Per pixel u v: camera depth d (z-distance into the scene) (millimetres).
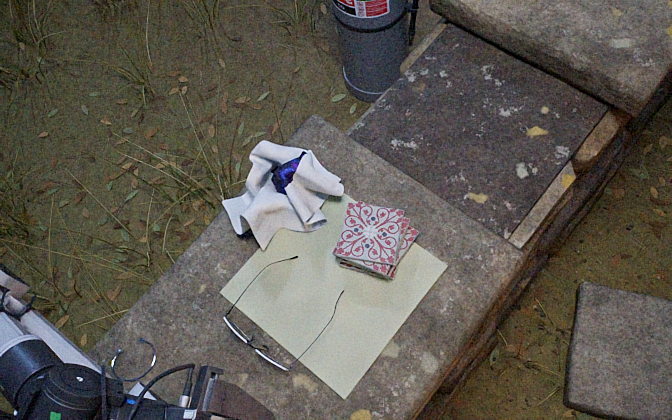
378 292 988
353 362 946
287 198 1023
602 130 1185
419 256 1005
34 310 843
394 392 925
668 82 1490
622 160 1526
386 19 1687
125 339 1006
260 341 980
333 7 1729
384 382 933
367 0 1614
